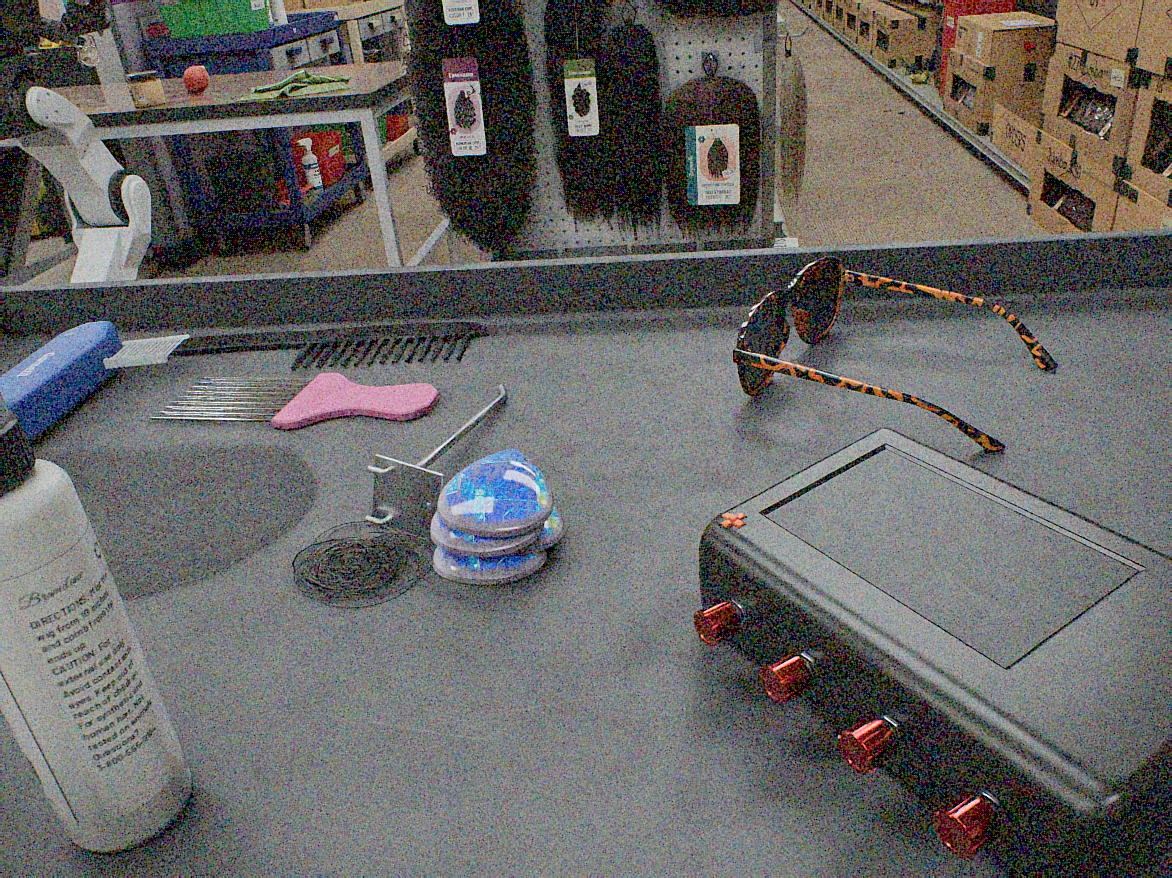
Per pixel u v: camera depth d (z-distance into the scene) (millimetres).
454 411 538
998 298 615
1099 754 232
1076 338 556
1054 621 273
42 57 2203
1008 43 4134
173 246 3770
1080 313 588
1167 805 236
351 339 639
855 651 281
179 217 3798
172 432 544
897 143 4769
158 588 408
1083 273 603
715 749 303
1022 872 249
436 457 459
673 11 1723
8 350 688
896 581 298
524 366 586
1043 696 250
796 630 301
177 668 360
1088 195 2990
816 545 319
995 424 474
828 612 292
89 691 258
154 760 281
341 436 522
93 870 282
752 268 622
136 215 2492
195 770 314
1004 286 612
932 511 325
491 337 633
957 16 4809
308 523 444
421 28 1784
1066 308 597
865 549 313
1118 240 591
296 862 278
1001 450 451
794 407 508
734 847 271
